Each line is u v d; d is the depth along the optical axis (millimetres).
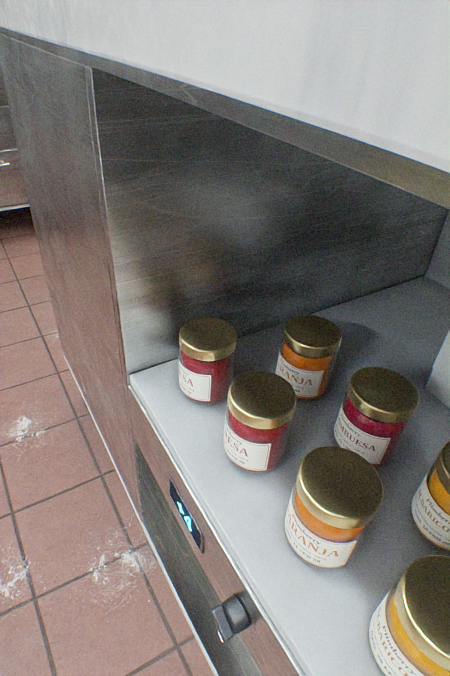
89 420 1144
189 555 511
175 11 174
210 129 419
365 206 596
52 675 705
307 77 124
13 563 846
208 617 530
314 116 126
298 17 120
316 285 638
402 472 444
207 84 170
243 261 536
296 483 343
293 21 122
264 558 369
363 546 380
